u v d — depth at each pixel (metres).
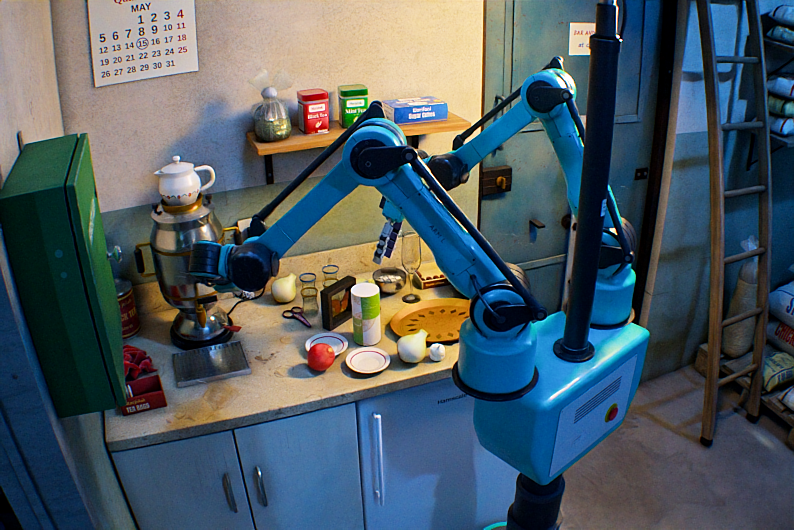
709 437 2.636
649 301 2.900
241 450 1.610
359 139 1.087
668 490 2.452
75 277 0.932
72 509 1.015
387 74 1.993
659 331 3.007
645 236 2.795
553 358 1.343
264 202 2.010
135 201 1.845
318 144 1.800
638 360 1.430
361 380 1.703
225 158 1.905
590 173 1.176
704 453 2.629
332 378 1.709
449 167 1.545
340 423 1.694
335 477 1.768
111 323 1.085
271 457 1.655
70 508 1.013
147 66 1.697
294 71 1.879
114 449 1.463
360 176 1.115
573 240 2.599
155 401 1.563
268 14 1.778
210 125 1.847
